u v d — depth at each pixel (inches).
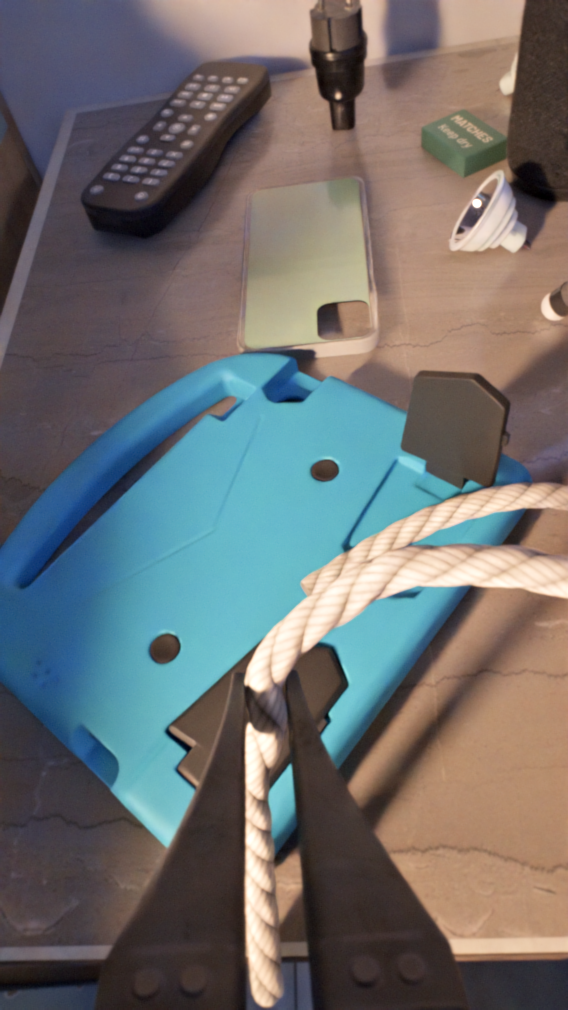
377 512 12.30
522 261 16.26
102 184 18.73
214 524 12.53
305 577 11.66
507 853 9.66
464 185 18.19
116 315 17.33
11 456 15.20
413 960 4.26
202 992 4.11
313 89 22.10
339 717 10.19
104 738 10.63
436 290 16.14
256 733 7.60
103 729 10.71
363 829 5.38
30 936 9.95
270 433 13.51
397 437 13.00
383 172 19.04
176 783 10.01
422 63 22.00
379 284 16.54
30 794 11.07
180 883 4.89
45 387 16.26
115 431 14.14
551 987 28.20
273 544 12.11
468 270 16.36
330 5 18.19
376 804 10.25
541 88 15.23
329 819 5.49
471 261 16.52
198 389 14.54
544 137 15.91
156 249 18.61
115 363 16.36
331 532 12.07
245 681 7.58
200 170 19.21
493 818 9.92
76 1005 21.40
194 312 16.96
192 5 21.55
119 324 17.12
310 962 4.79
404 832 9.99
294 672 7.80
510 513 11.77
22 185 24.50
